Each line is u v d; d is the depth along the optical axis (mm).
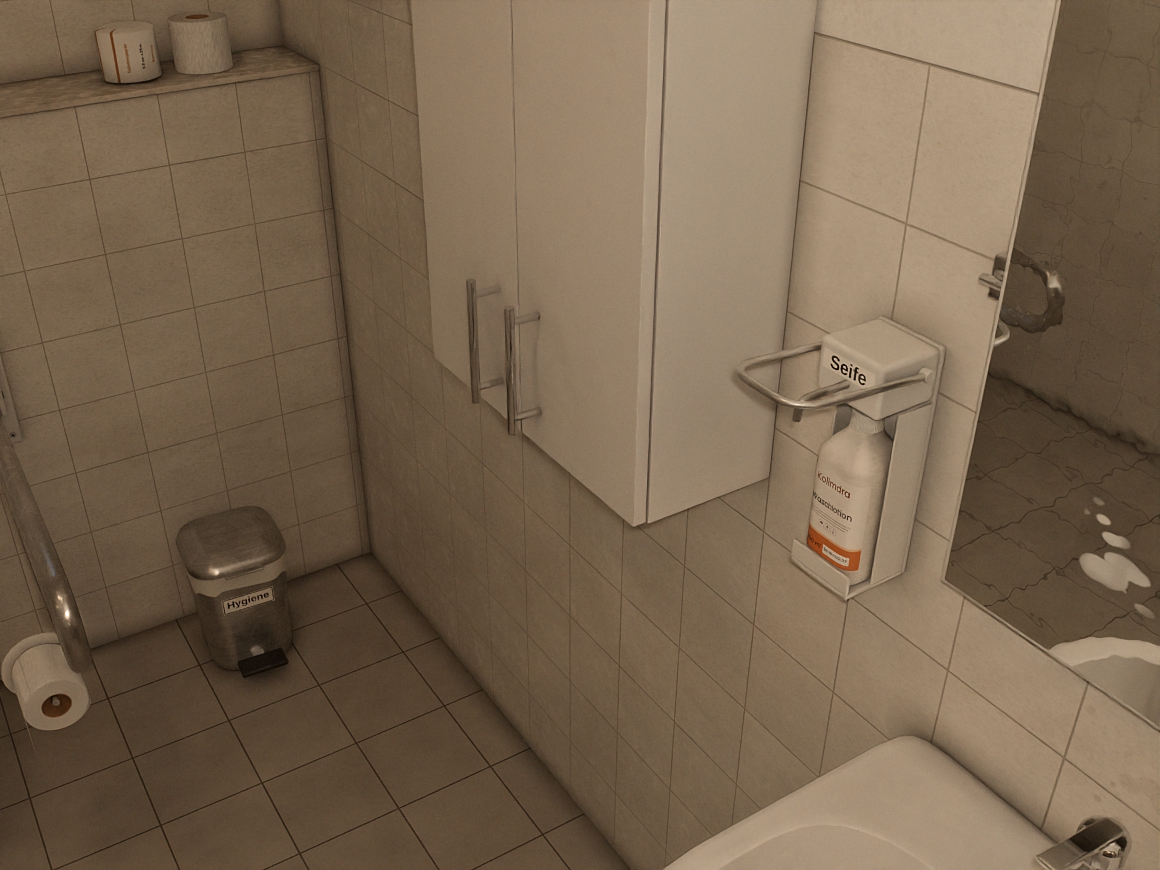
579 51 1128
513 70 1251
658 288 1164
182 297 2337
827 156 1162
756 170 1167
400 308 2266
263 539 2433
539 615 2104
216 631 2451
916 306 1117
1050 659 1094
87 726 2371
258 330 2462
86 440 2356
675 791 1838
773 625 1476
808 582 1387
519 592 2153
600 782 2081
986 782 1216
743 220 1187
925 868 1131
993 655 1157
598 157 1153
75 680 1748
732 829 1164
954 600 1183
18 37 2143
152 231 2244
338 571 2827
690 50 1058
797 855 1183
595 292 1230
